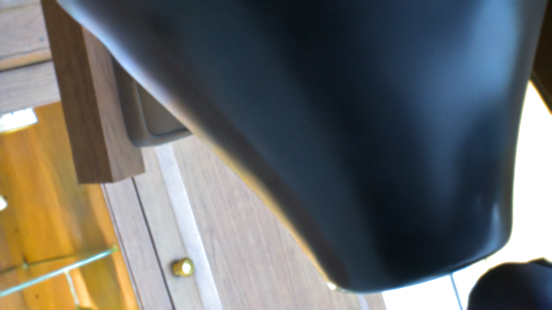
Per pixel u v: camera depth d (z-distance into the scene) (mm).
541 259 232
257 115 203
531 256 4709
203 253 2233
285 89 198
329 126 201
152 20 199
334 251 216
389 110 199
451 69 199
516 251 4745
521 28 207
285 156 207
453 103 202
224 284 2253
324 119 200
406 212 208
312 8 189
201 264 2227
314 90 197
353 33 191
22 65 2035
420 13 192
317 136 202
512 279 222
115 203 2108
